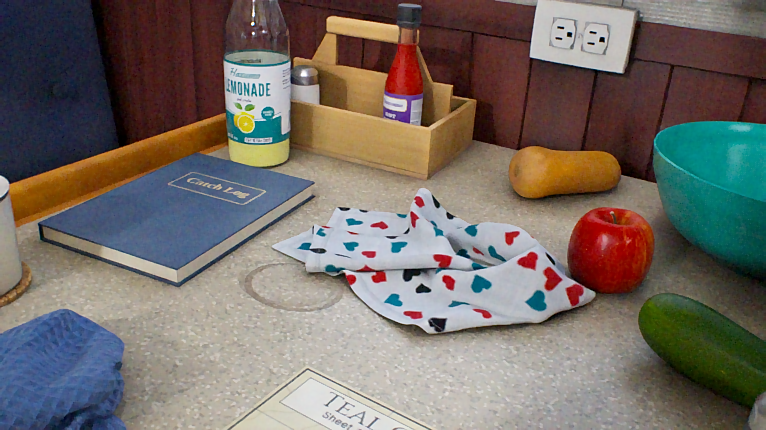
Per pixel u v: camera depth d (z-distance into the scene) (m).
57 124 1.233
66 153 1.255
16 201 0.676
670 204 0.656
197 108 1.256
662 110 0.853
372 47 1.025
